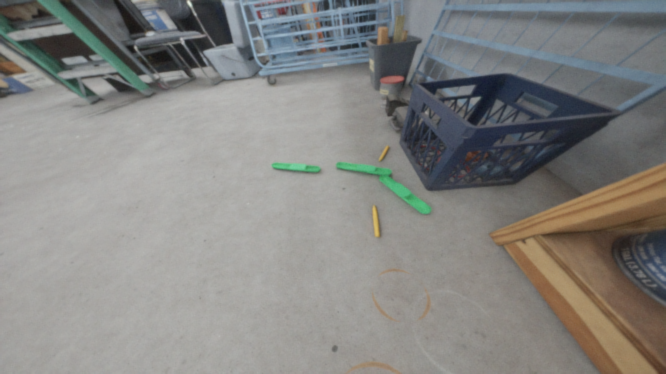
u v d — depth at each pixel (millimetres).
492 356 292
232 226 532
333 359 309
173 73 2518
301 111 1087
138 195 682
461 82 523
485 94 560
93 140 1109
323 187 608
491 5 625
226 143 901
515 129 333
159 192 681
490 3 665
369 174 629
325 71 1706
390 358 303
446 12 905
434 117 735
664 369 200
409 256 418
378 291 374
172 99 1578
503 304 338
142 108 1481
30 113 1759
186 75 2309
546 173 549
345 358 309
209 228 536
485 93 558
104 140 1091
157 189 696
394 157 681
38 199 732
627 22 372
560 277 291
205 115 1212
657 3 317
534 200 487
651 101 358
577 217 257
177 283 430
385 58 997
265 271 428
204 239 510
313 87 1396
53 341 372
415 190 556
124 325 379
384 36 967
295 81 1571
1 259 536
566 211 269
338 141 803
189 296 406
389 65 1033
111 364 336
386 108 896
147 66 1886
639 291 246
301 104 1169
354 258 428
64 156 992
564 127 334
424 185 558
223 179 696
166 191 681
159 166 813
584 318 267
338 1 1638
